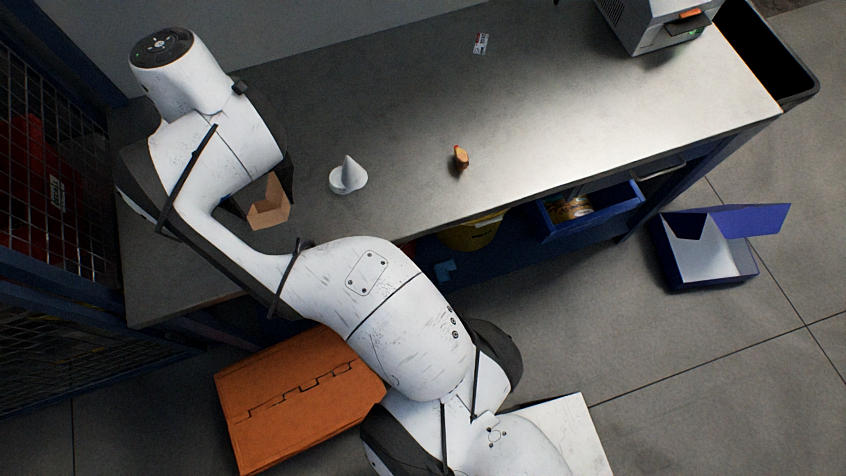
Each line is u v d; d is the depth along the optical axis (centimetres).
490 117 109.8
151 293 94.9
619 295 184.3
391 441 46.9
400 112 110.9
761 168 204.7
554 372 173.6
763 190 200.6
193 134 46.4
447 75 114.8
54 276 101.9
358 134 108.7
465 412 49.2
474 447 48.2
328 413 144.6
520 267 173.9
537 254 175.7
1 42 113.9
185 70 46.6
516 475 44.9
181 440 167.5
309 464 163.5
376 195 102.5
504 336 54.0
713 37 117.5
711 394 169.6
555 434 97.2
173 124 47.5
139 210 46.3
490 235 167.3
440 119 109.9
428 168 104.8
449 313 45.9
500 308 183.3
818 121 213.3
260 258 45.3
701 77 112.8
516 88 112.9
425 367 42.8
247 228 100.1
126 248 98.9
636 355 175.4
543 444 47.3
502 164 104.8
